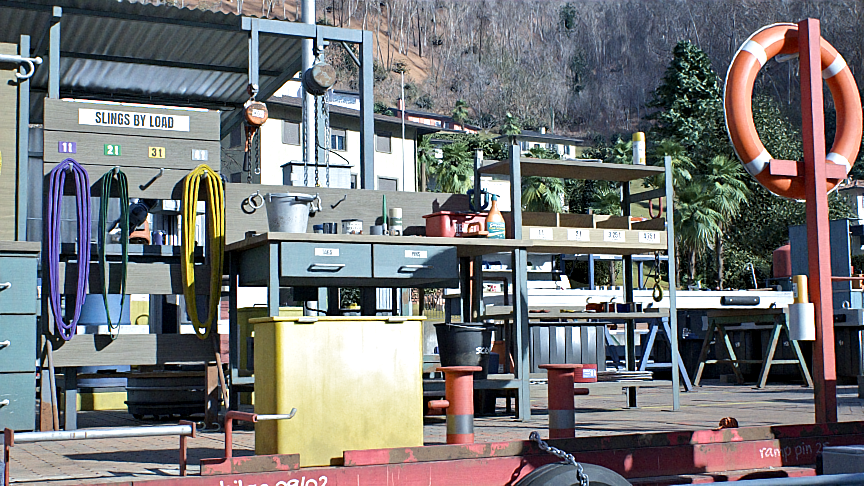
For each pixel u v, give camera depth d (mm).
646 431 4762
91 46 8123
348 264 5141
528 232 5835
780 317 8982
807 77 4570
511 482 3757
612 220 6264
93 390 7295
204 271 5436
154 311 6358
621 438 3972
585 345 8353
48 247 5064
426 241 5306
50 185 5094
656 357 12060
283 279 5187
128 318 7579
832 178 4644
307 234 5055
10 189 5147
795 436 4313
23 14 7454
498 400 7734
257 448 3640
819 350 4480
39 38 7896
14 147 5170
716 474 4042
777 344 10058
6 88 5176
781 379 10763
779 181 4551
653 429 4865
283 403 3503
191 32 7985
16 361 4668
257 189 5642
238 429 5304
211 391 5428
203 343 5406
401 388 3678
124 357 5242
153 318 6361
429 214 5866
